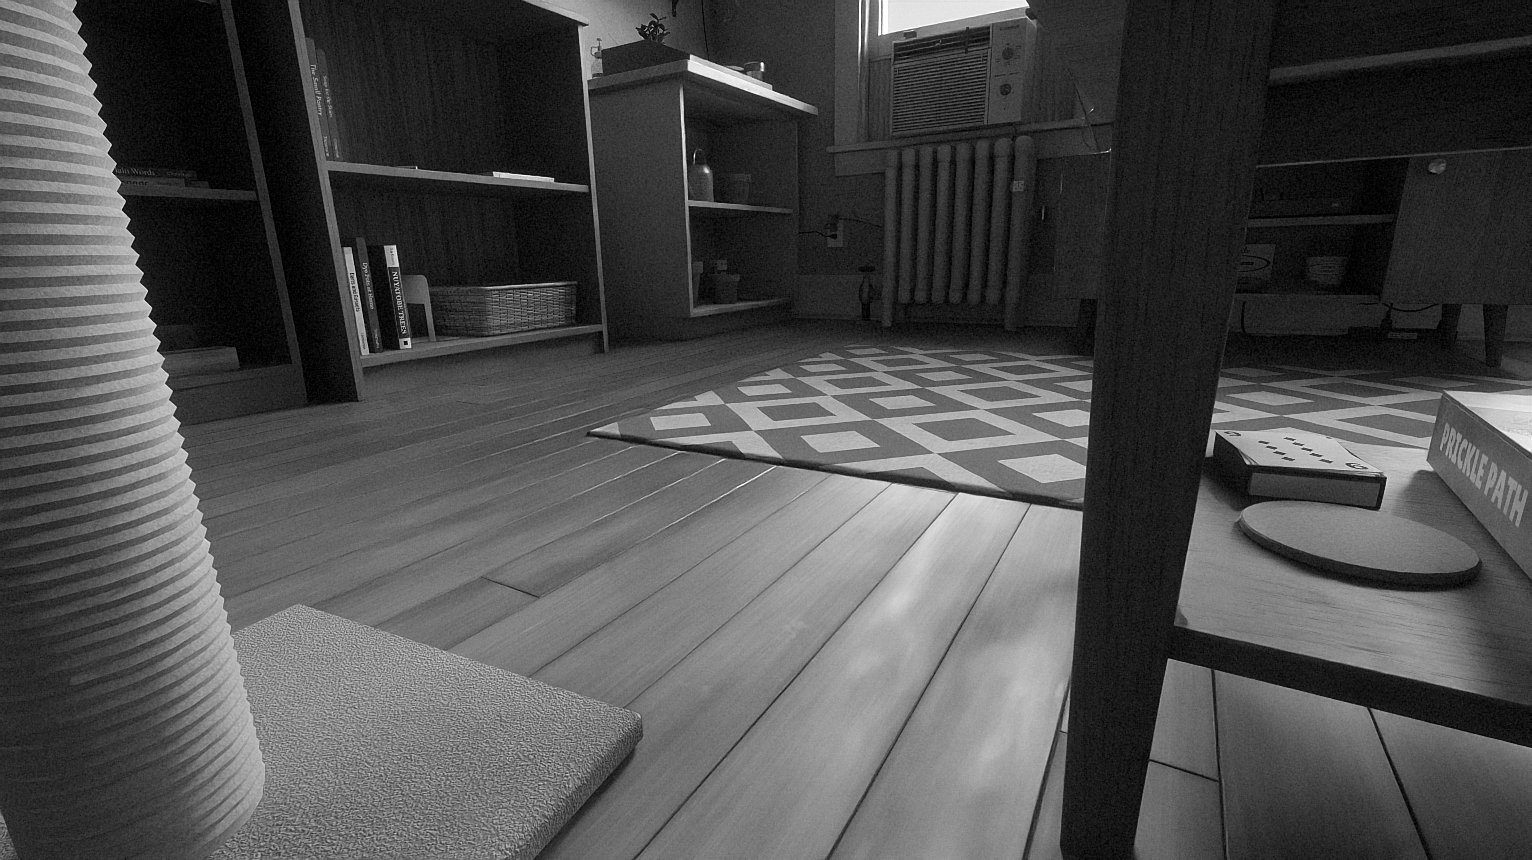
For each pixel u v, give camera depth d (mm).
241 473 954
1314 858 320
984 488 808
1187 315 246
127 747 281
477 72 1950
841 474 886
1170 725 411
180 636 294
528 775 354
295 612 526
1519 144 442
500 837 317
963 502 778
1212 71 226
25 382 243
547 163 1985
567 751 371
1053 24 345
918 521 728
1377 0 208
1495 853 321
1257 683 448
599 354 2025
